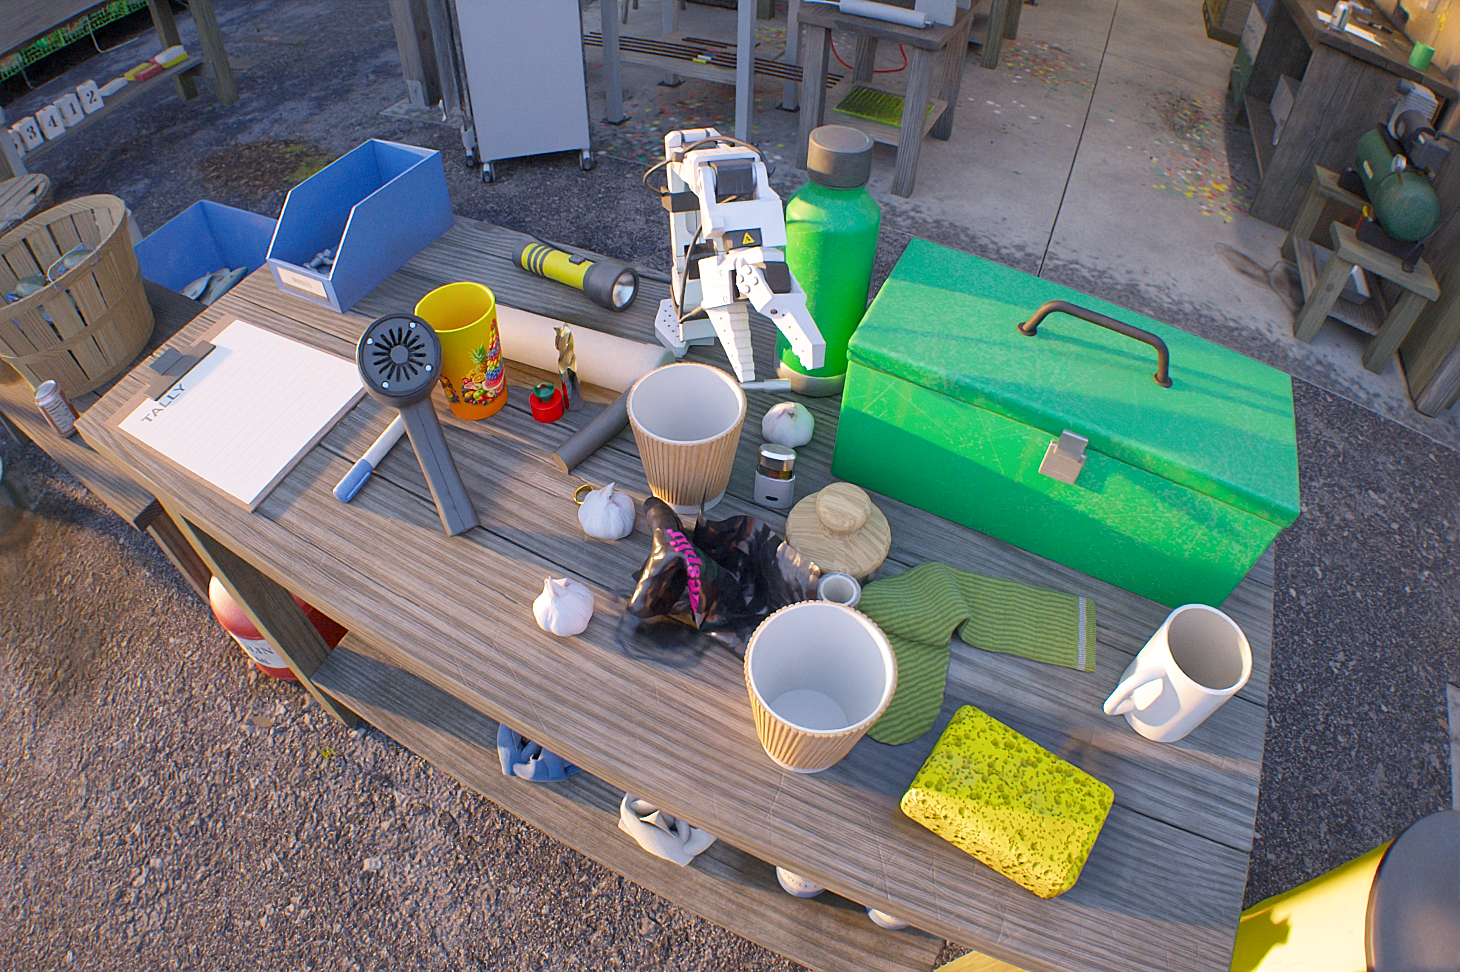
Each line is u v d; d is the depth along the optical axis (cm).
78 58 460.8
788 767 58.2
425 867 128.3
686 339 85.8
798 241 72.1
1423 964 63.2
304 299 97.0
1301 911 85.1
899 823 56.0
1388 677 151.1
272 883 123.3
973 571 71.0
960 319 67.7
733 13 422.7
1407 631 159.1
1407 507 186.0
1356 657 155.1
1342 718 145.2
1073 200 285.2
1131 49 431.7
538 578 69.9
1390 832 126.8
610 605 68.2
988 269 73.0
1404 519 183.1
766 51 306.6
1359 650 156.3
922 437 69.1
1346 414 211.0
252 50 420.9
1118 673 63.9
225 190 290.6
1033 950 49.3
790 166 291.3
